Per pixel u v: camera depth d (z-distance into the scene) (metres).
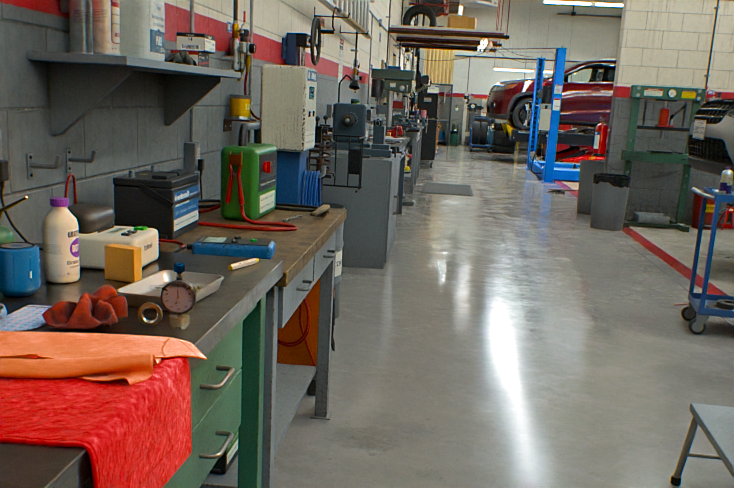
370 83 10.529
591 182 9.996
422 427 3.230
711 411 2.755
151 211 2.278
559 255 7.182
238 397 1.666
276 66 3.734
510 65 24.296
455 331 4.612
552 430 3.274
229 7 3.685
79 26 2.023
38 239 2.080
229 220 2.708
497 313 5.063
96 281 1.612
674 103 9.370
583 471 2.919
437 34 12.928
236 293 1.580
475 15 24.059
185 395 1.187
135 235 1.721
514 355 4.230
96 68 2.063
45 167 2.001
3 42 1.851
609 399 3.663
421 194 11.257
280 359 3.424
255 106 4.322
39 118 2.040
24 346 1.156
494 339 4.498
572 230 8.707
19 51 1.922
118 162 2.556
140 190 2.266
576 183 14.275
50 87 2.084
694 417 2.760
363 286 5.583
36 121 2.026
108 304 1.328
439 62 23.642
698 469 2.989
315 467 2.831
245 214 2.690
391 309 5.015
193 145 3.183
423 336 4.479
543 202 11.127
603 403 3.608
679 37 9.204
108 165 2.481
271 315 2.033
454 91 24.603
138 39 2.222
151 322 1.331
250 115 4.122
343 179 6.049
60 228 1.551
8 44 1.872
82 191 2.314
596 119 17.865
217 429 1.516
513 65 24.289
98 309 1.324
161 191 2.263
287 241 2.384
